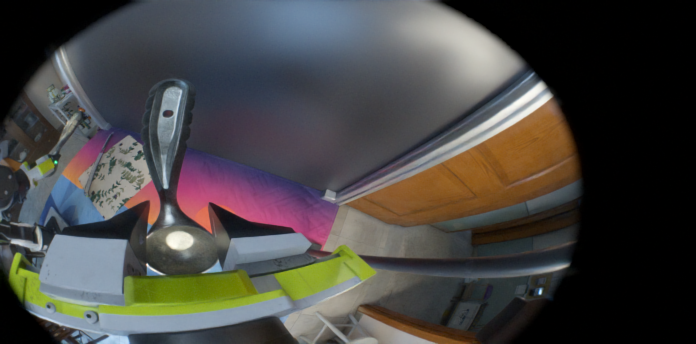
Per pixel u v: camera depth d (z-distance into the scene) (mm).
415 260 107
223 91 196
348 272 81
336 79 139
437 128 146
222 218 93
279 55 121
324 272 77
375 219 1333
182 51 114
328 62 118
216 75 164
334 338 825
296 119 227
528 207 446
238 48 114
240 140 324
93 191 301
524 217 532
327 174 359
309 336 832
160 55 115
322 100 178
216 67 148
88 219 272
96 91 184
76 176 293
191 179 387
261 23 73
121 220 59
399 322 586
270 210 401
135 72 146
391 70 101
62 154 842
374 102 154
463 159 440
